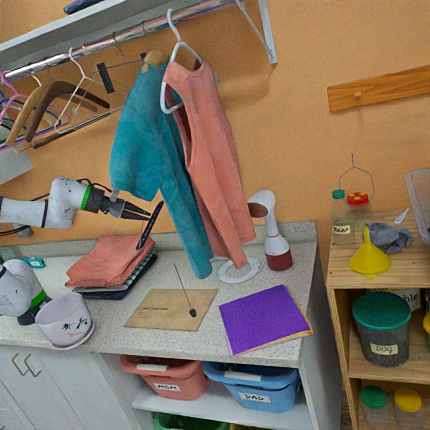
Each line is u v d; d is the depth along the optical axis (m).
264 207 1.200
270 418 1.295
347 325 1.312
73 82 1.500
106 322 1.368
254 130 1.352
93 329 1.322
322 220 1.439
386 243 1.098
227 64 1.270
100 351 1.274
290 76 1.223
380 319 1.128
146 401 1.508
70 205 1.413
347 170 1.313
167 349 1.152
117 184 0.890
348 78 1.170
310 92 1.227
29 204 1.417
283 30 1.164
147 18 1.263
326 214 1.421
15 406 1.824
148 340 1.215
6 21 1.464
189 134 1.116
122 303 1.452
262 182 1.443
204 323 1.214
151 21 0.984
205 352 1.097
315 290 1.348
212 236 1.179
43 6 1.384
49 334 1.226
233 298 1.290
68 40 1.397
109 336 1.289
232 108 1.339
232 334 1.122
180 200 1.008
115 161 0.891
